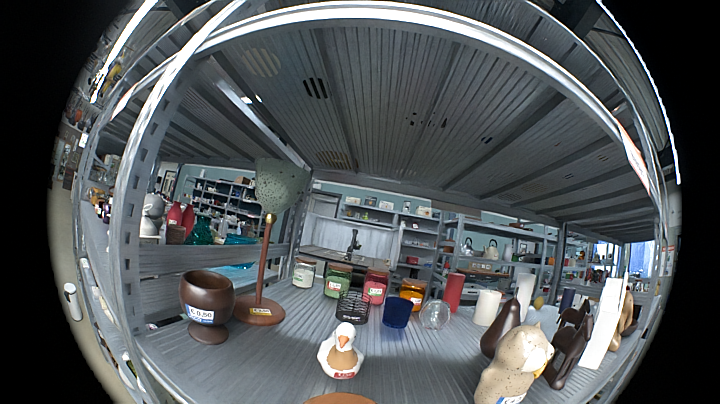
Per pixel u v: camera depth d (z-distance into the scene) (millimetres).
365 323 398
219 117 375
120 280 80
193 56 124
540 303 510
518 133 238
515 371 105
